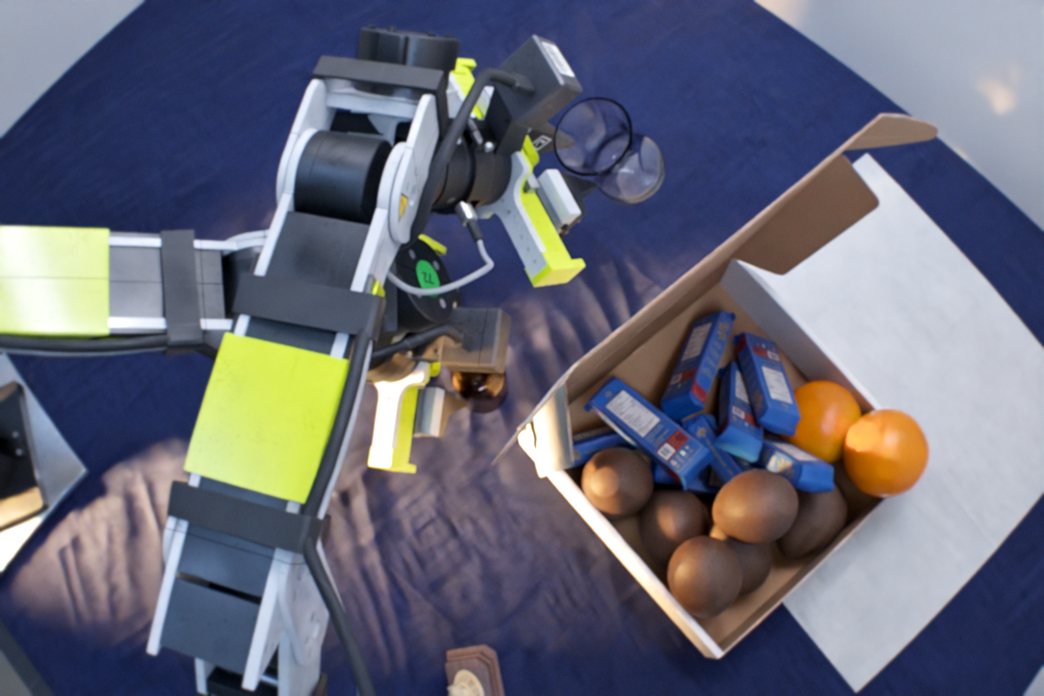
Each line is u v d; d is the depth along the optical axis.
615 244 0.862
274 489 0.417
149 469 0.801
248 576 0.408
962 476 0.779
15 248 0.462
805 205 0.628
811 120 0.904
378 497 0.790
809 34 0.933
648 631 0.747
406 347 0.566
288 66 0.942
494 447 0.802
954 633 0.732
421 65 0.504
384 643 0.749
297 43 0.952
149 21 0.977
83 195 0.900
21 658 0.742
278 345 0.439
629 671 0.736
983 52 0.744
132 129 0.925
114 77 0.951
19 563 0.771
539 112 0.530
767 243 0.719
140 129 0.924
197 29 0.967
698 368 0.750
